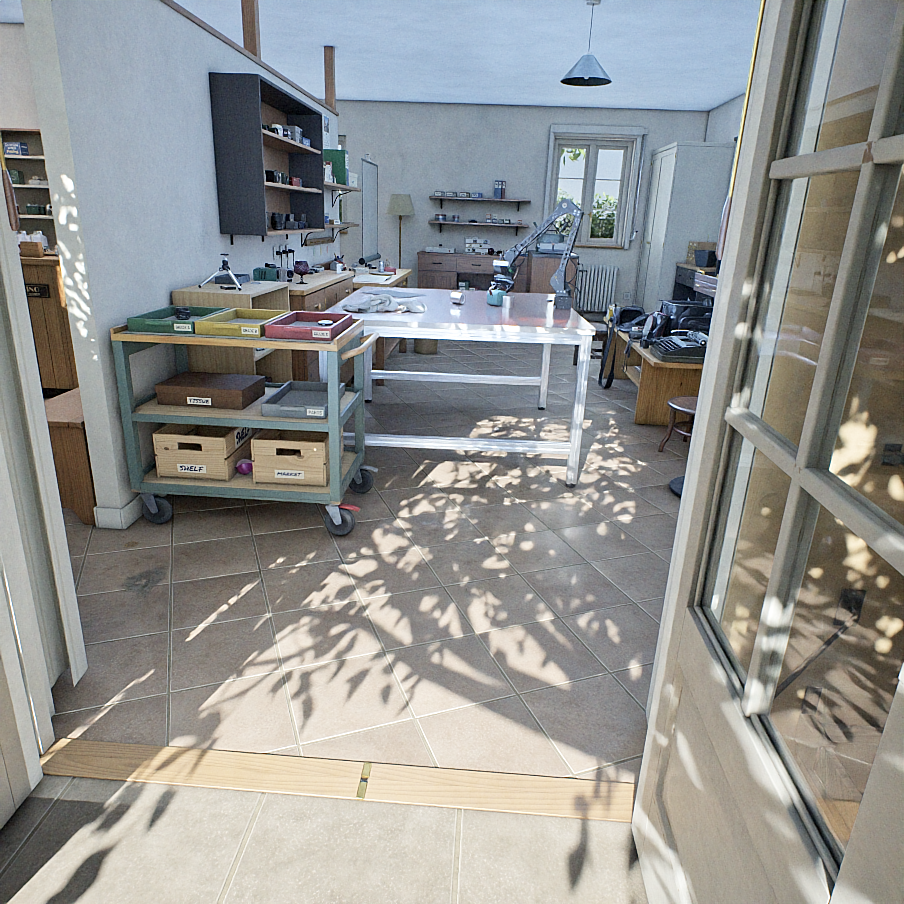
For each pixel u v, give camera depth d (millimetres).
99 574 2409
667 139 8323
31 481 1678
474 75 6679
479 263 8523
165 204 2952
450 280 8624
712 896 992
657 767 1296
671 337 4452
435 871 1365
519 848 1422
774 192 939
